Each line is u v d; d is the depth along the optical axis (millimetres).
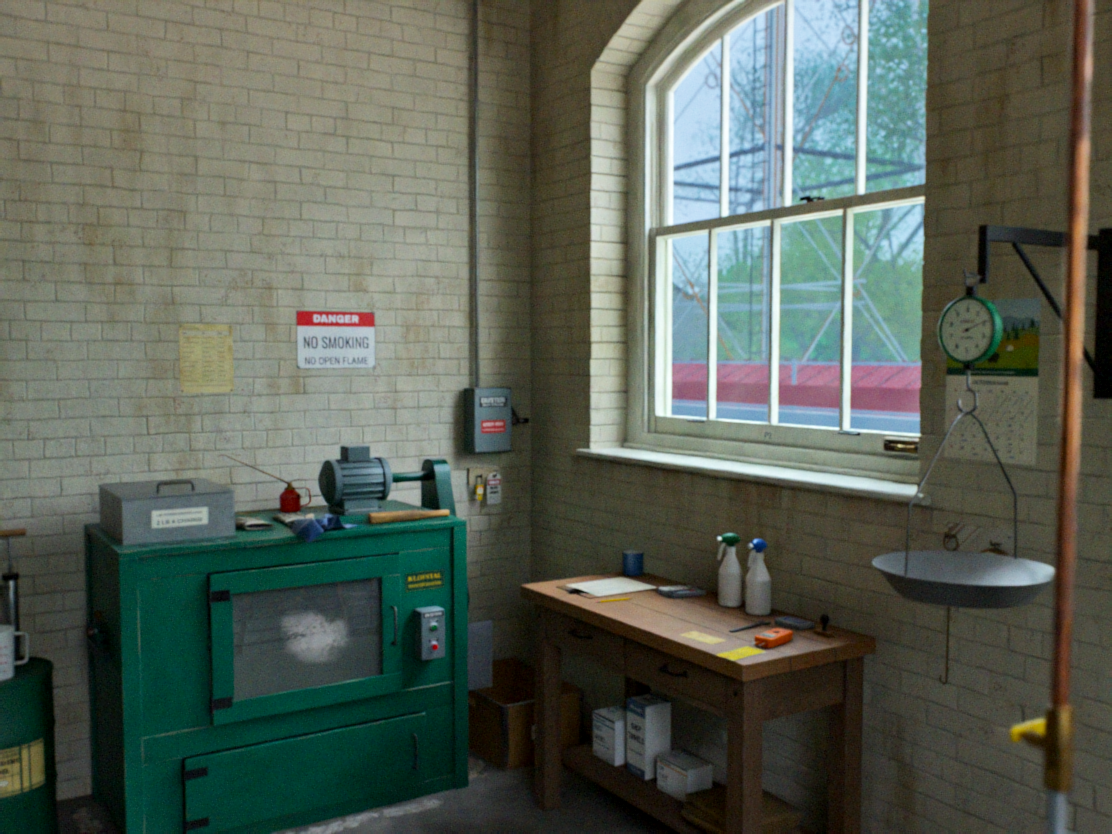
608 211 4778
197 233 4339
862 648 3286
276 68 4472
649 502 4445
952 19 3124
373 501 4430
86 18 4076
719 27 4399
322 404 4661
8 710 3655
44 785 3776
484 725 4592
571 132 4836
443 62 4876
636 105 4749
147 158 4221
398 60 4759
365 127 4695
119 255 4186
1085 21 1094
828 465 3862
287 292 4551
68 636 4165
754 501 3909
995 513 3063
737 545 3995
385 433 4826
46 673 3779
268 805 3854
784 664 3113
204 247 4357
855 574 3514
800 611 3732
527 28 5098
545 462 5130
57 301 4078
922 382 3261
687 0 4405
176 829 3708
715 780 4152
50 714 3818
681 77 4640
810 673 3249
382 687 4067
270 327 4520
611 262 4801
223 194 4386
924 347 3250
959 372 3146
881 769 3451
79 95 4078
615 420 4862
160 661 3647
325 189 4614
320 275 4624
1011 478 3016
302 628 3893
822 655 3194
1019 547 3002
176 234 4296
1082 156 1103
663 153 4739
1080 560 2850
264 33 4438
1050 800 1154
